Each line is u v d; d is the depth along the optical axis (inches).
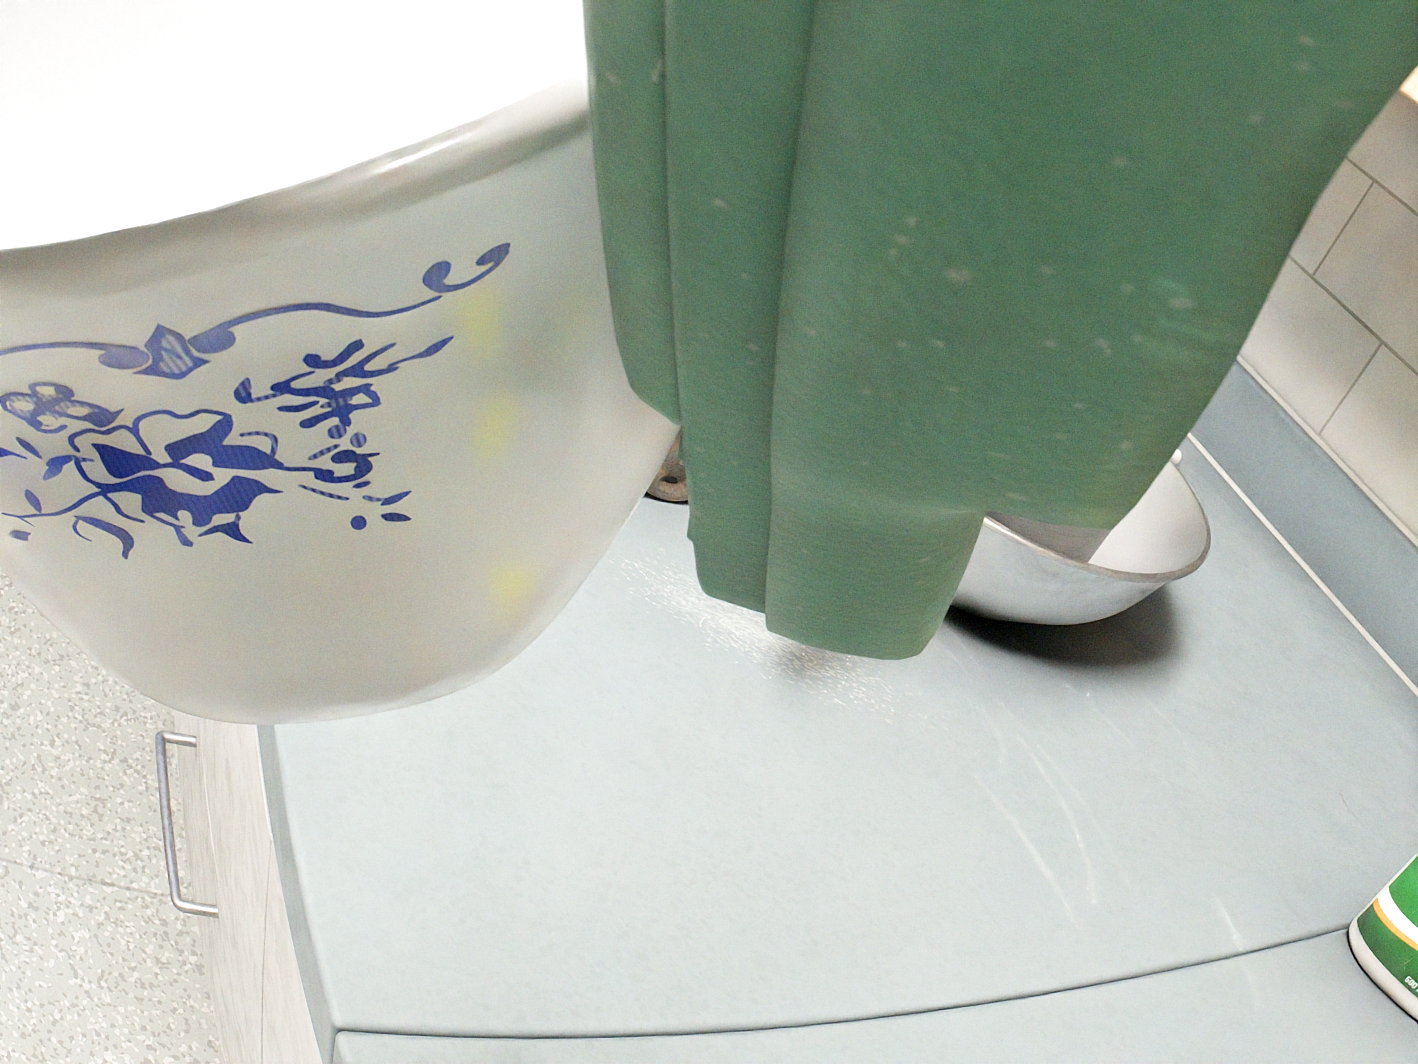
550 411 2.36
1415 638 29.69
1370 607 30.74
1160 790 20.99
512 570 2.73
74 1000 26.34
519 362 2.13
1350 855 22.00
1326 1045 16.98
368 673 2.63
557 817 13.48
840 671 19.28
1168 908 18.30
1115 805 19.99
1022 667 22.12
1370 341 32.96
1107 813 19.70
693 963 12.78
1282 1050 16.47
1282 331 34.97
